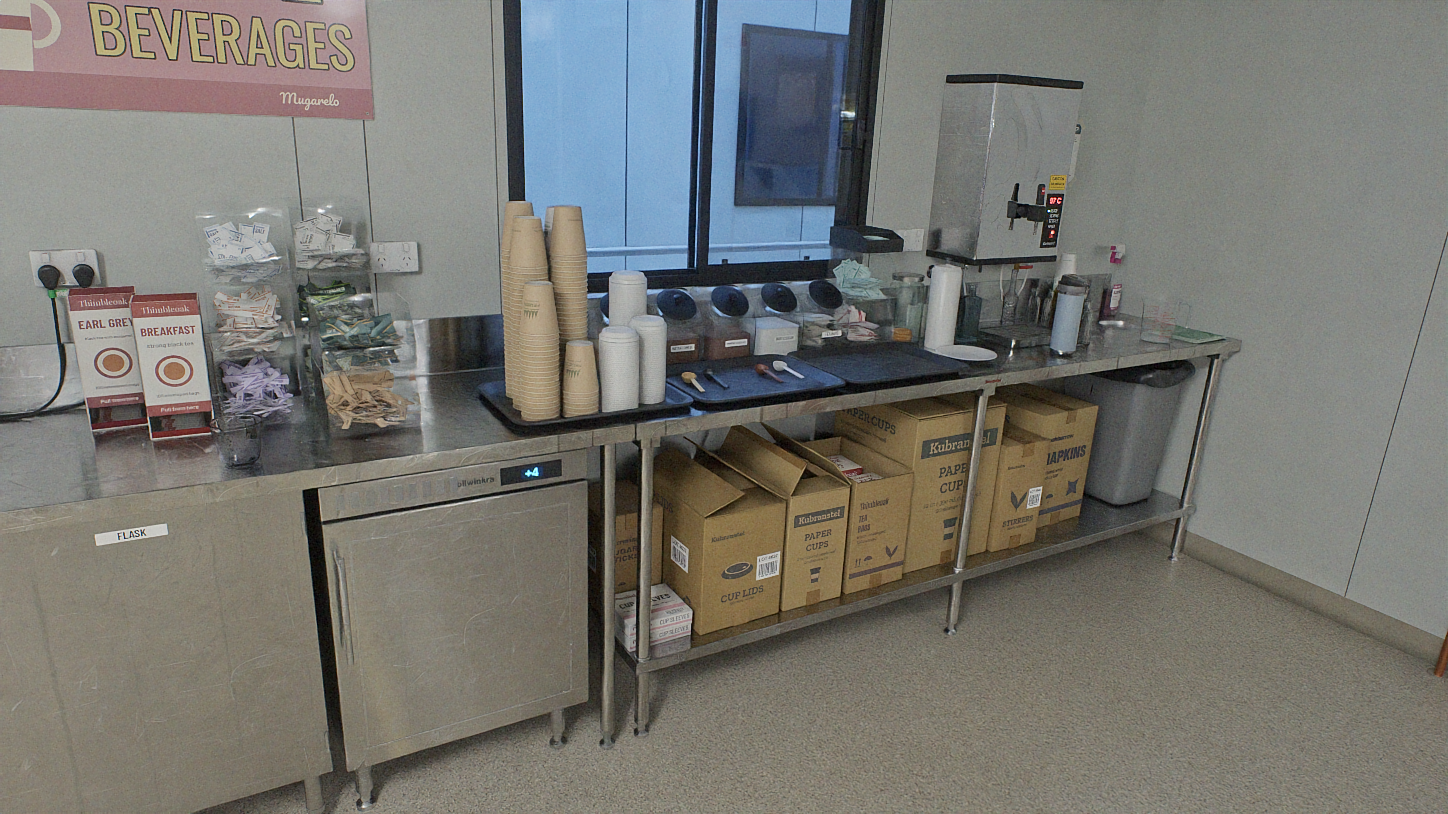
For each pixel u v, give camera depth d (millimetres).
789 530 2538
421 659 1997
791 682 2698
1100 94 3429
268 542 1781
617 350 2107
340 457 1821
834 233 2923
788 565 2574
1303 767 2432
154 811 1817
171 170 2002
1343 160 2996
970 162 2976
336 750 2325
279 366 2216
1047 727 2547
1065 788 2312
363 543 1855
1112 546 3699
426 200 2294
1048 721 2574
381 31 2135
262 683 1855
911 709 2598
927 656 2864
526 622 2107
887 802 2235
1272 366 3274
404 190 2261
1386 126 2879
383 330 2032
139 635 1709
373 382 2058
